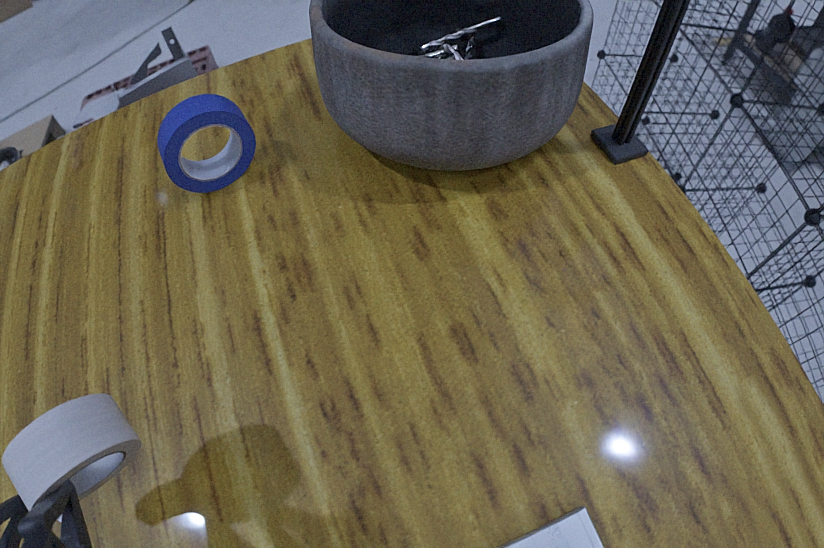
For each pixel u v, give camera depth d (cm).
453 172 52.1
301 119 58.2
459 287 44.6
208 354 42.2
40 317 45.0
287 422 38.7
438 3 57.3
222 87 63.8
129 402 39.8
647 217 48.0
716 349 39.8
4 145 184.4
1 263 49.7
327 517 34.6
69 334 43.8
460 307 43.6
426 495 35.2
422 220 48.8
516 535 33.2
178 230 50.0
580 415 37.8
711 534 31.3
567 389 39.0
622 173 51.3
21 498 20.1
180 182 48.0
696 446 35.4
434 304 43.8
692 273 44.2
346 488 35.7
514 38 57.8
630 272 44.6
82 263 48.6
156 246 49.1
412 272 45.7
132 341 43.1
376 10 54.8
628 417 37.3
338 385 40.3
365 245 47.5
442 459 36.7
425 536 33.6
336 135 56.2
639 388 38.5
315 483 36.0
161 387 40.5
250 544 33.4
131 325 44.0
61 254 49.6
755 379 37.8
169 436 38.1
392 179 51.9
